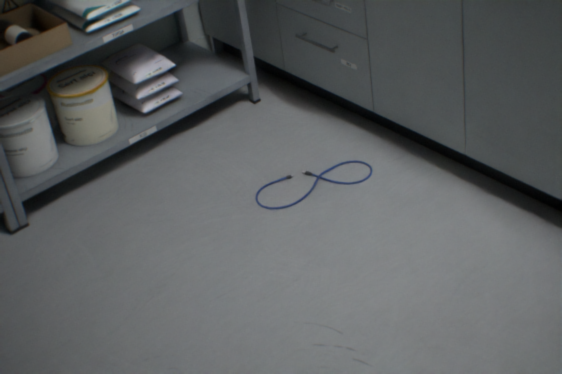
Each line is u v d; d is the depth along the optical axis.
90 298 2.829
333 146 3.320
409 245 2.848
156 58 3.366
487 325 2.548
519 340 2.491
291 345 2.575
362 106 3.306
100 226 3.109
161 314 2.736
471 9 2.700
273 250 2.906
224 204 3.125
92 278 2.902
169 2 3.221
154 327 2.696
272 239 2.949
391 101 3.169
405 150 3.248
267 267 2.846
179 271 2.880
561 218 2.864
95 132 3.262
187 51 3.760
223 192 3.179
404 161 3.197
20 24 3.168
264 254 2.896
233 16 3.683
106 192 3.261
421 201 3.012
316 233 2.947
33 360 2.648
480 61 2.766
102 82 3.210
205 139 3.455
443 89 2.944
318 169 3.220
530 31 2.570
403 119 3.164
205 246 2.961
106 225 3.110
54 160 3.214
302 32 3.380
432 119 3.050
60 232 3.109
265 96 3.649
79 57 3.595
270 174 3.230
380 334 2.569
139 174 3.325
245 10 3.415
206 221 3.063
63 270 2.950
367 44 3.131
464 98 2.895
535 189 2.930
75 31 3.127
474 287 2.671
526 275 2.684
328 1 3.153
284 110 3.551
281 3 3.399
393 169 3.168
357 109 3.452
